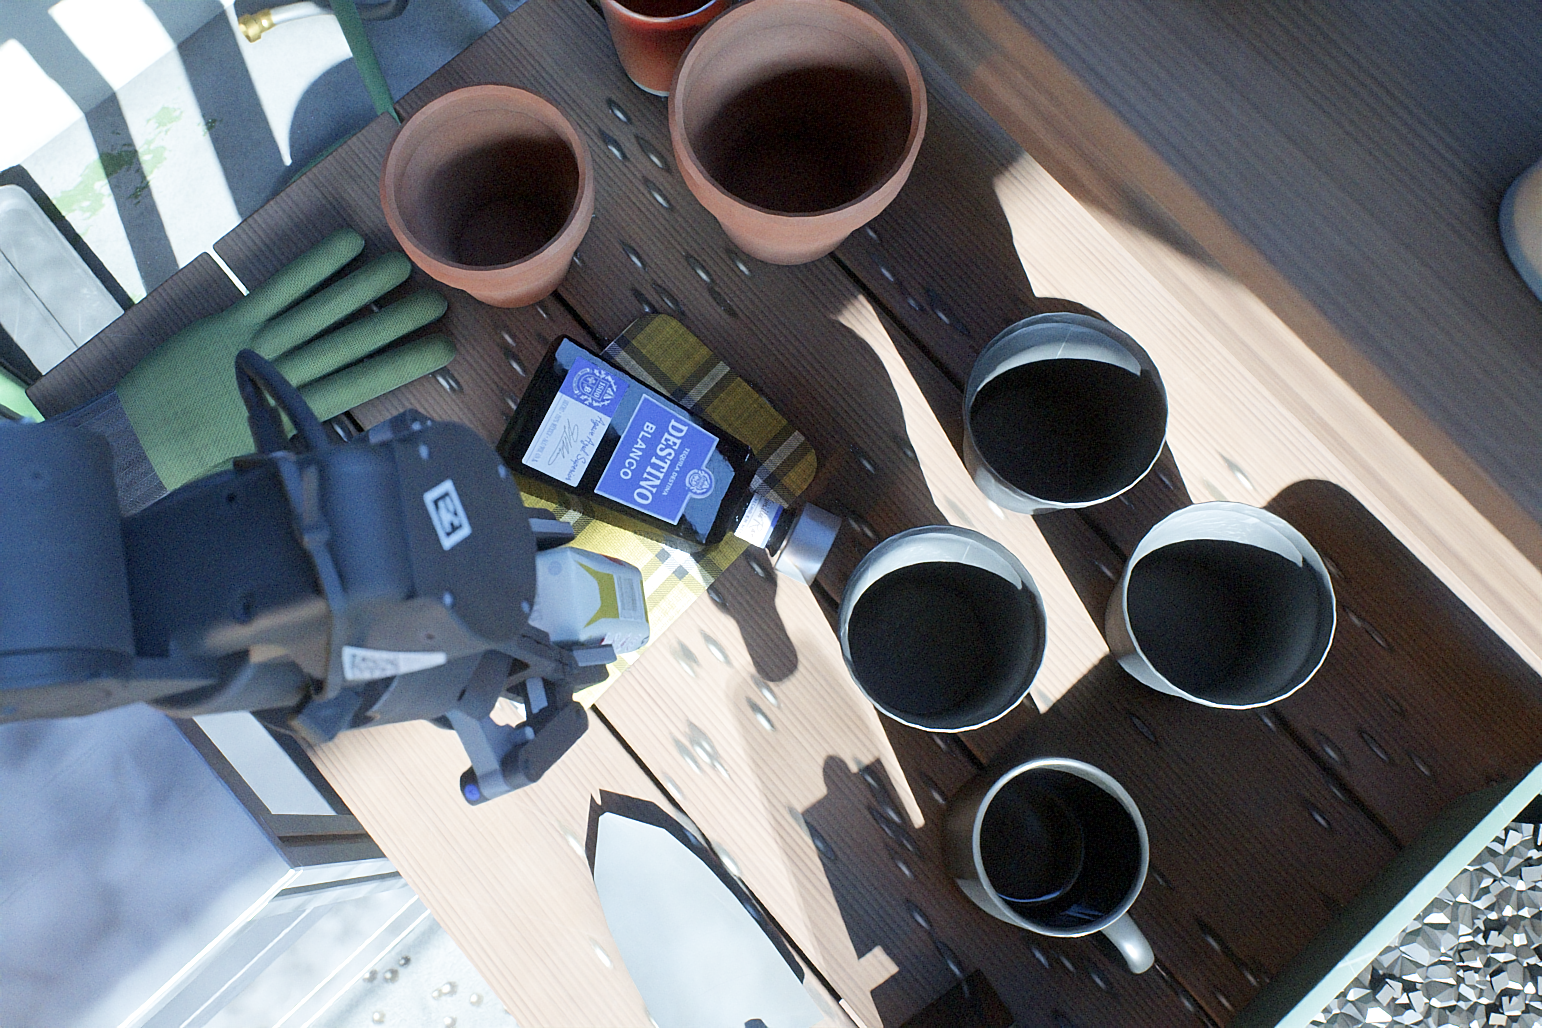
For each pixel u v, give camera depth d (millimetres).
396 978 1617
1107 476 785
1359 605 802
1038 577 812
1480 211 431
